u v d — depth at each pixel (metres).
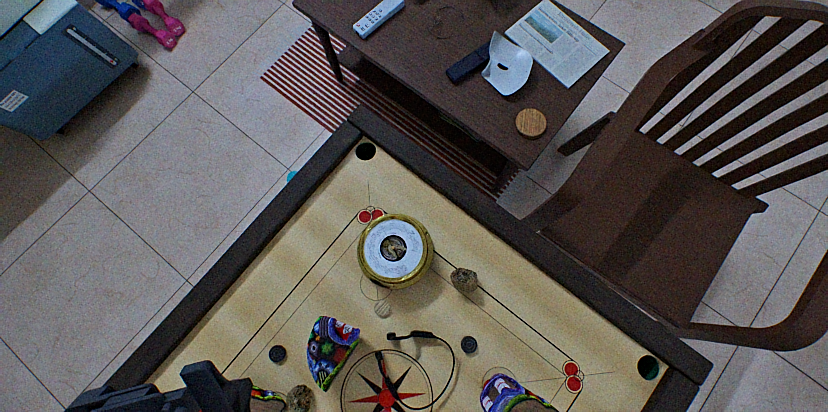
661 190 0.900
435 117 1.267
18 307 1.288
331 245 0.645
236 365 0.603
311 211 0.660
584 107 1.421
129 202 1.368
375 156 0.681
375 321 0.615
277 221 0.637
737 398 1.181
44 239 1.342
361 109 0.683
